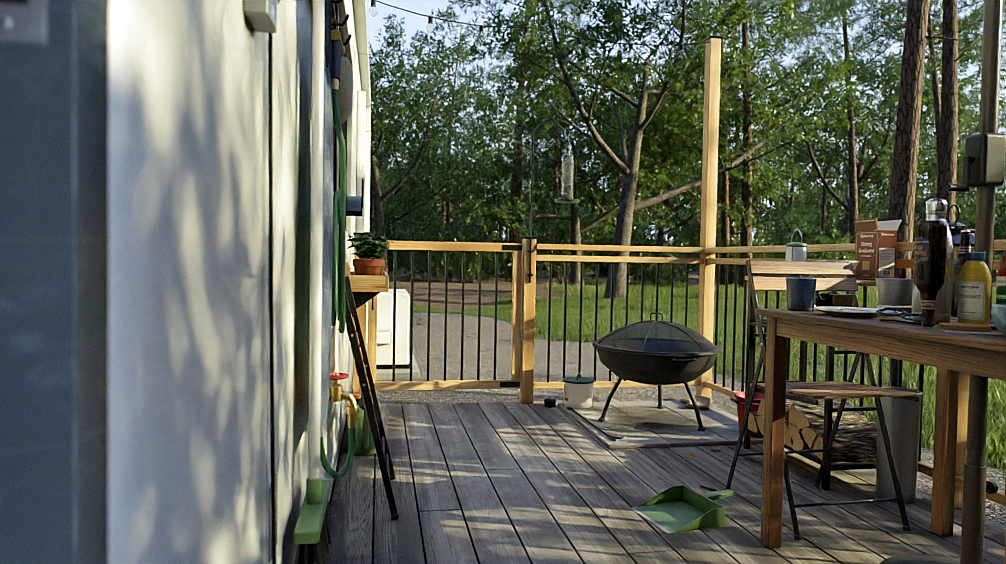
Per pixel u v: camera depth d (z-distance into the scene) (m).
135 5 0.440
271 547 1.019
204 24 0.612
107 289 0.394
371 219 27.560
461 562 1.892
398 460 2.830
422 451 2.966
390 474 2.570
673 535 2.105
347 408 1.739
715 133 4.144
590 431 3.319
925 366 5.745
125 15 0.423
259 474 0.930
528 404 3.971
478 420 3.551
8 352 0.347
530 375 3.979
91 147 0.370
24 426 0.350
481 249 3.919
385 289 2.595
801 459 2.949
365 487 2.492
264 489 0.973
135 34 0.440
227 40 0.704
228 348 0.727
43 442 0.351
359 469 2.701
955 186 1.648
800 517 2.274
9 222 0.345
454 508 2.299
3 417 0.348
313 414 1.284
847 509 2.356
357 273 2.627
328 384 1.486
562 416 3.676
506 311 14.344
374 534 2.075
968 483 1.688
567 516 2.246
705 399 3.967
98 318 0.382
